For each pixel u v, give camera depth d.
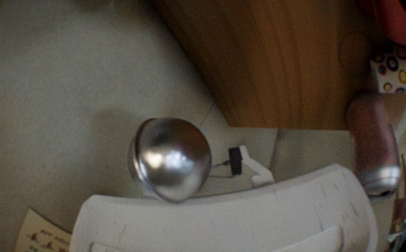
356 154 0.079
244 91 0.208
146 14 0.151
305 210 0.050
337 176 0.054
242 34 0.141
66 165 0.098
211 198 0.075
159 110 0.177
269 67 0.156
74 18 0.088
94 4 0.099
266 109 0.212
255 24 0.124
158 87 0.174
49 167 0.084
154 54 0.166
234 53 0.167
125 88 0.143
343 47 0.079
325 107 0.145
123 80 0.141
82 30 0.098
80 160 0.109
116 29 0.126
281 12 0.098
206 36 0.166
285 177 0.528
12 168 0.052
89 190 0.113
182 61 0.201
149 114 0.166
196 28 0.162
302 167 0.505
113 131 0.135
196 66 0.215
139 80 0.155
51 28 0.072
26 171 0.065
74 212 0.097
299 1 0.077
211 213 0.067
